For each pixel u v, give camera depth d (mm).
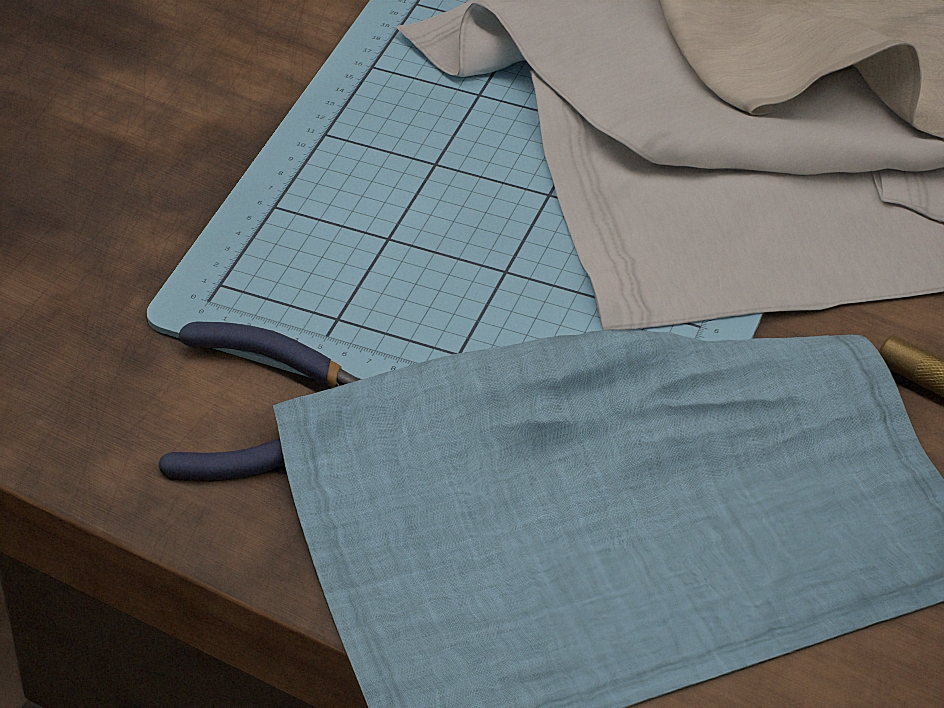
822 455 811
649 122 910
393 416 805
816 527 788
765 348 825
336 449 800
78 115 945
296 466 795
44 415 821
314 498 789
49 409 823
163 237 891
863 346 833
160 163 924
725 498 797
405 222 895
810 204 905
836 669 746
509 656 745
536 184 914
